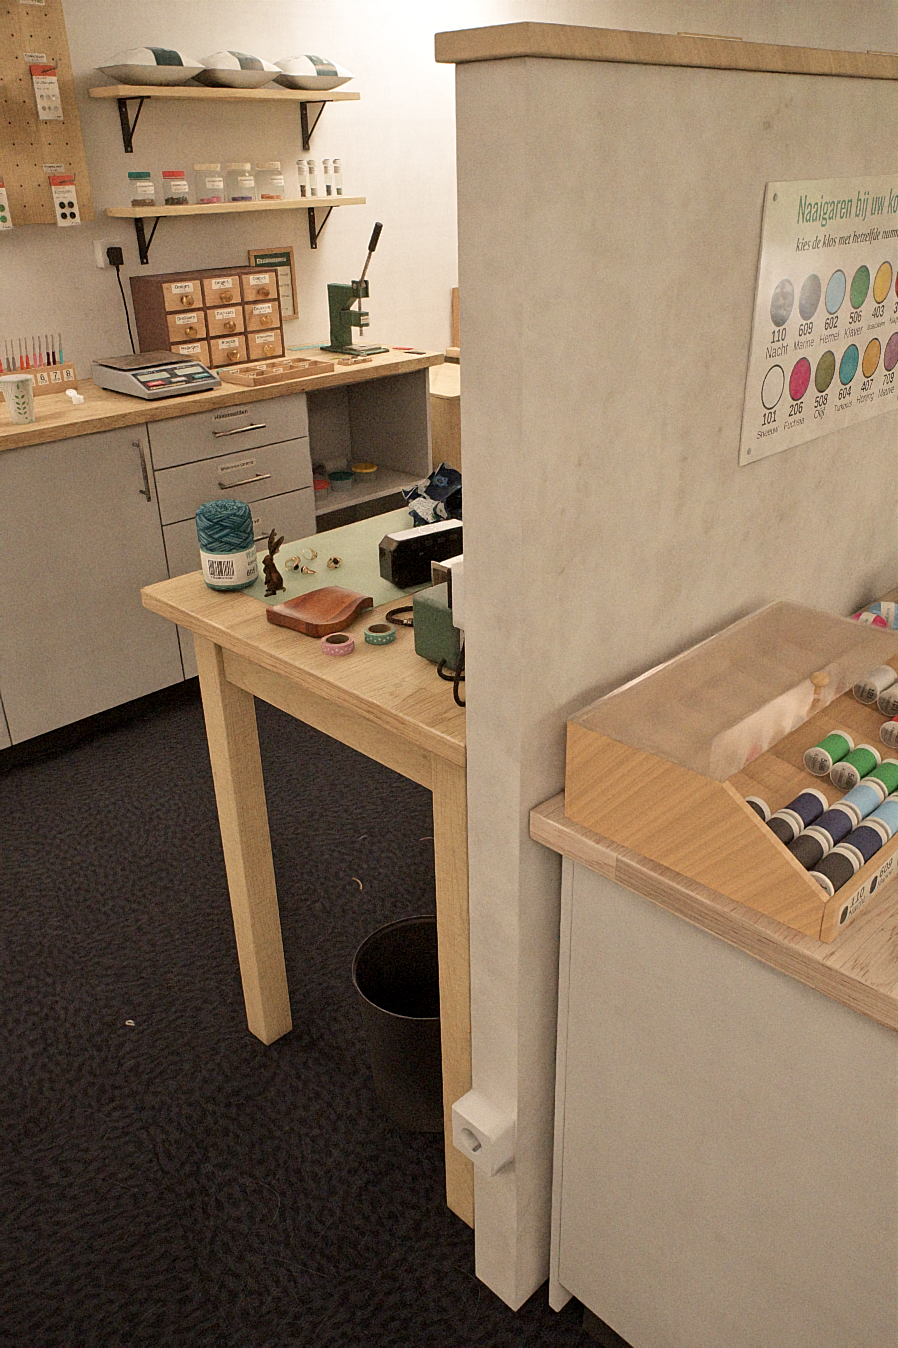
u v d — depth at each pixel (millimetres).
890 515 1595
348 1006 2056
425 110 3734
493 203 890
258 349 3344
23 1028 2020
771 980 994
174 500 2937
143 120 3048
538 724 1107
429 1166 1728
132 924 2289
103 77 2934
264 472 3122
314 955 2189
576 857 1104
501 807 1151
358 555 1714
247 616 1499
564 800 1150
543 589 1043
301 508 3259
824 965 917
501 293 916
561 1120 1321
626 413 1052
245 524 1543
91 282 3083
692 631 1277
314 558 1697
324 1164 1735
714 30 4707
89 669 2908
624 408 1047
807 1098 1010
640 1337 1353
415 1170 1722
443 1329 1488
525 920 1206
